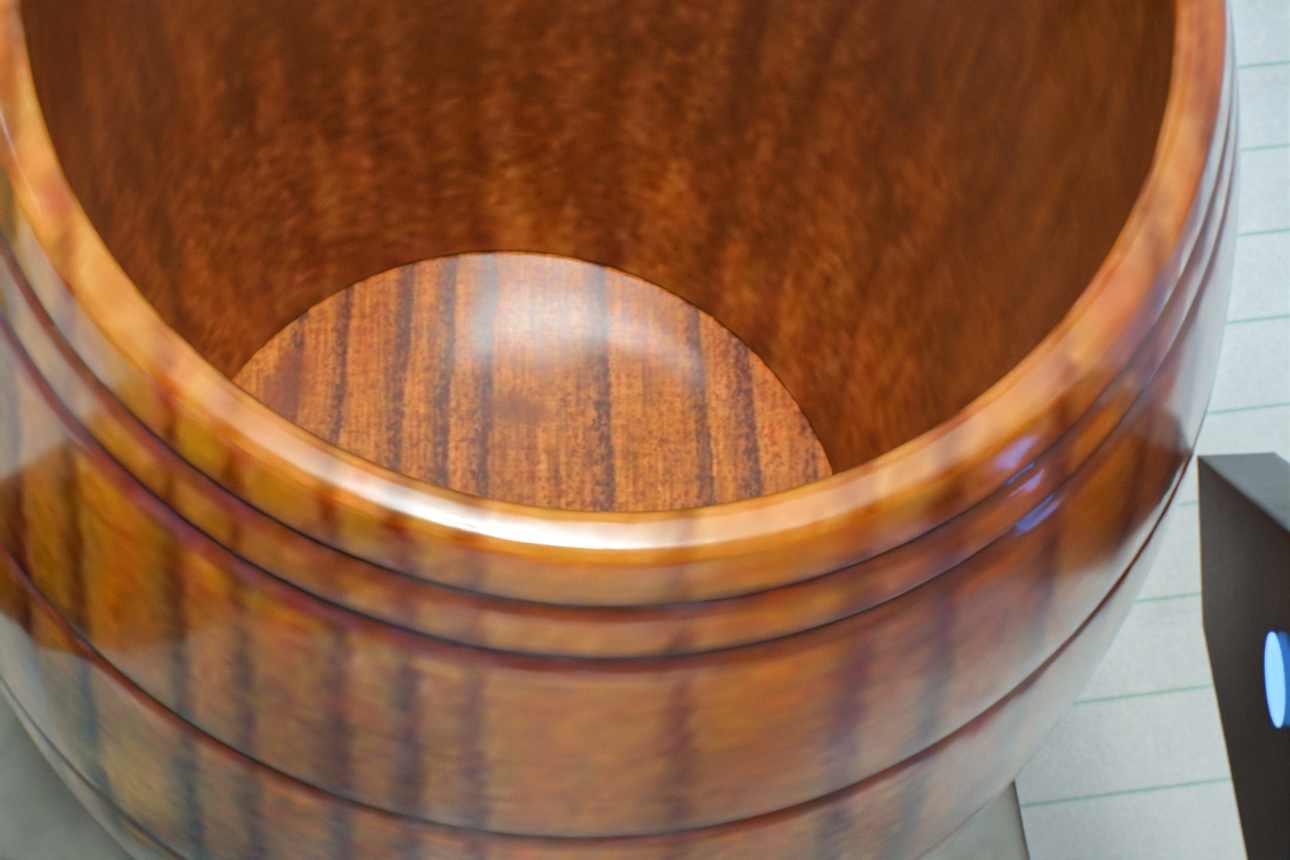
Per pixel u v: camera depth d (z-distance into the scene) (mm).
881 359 259
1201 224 175
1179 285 174
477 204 268
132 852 221
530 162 265
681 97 255
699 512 163
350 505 162
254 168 253
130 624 180
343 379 268
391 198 265
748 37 246
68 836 262
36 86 212
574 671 170
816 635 171
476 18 249
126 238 244
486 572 163
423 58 252
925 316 251
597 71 255
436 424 268
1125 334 170
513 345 271
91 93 225
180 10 230
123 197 240
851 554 166
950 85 233
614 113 259
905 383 257
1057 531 177
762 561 164
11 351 173
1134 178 203
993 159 233
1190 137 172
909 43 234
